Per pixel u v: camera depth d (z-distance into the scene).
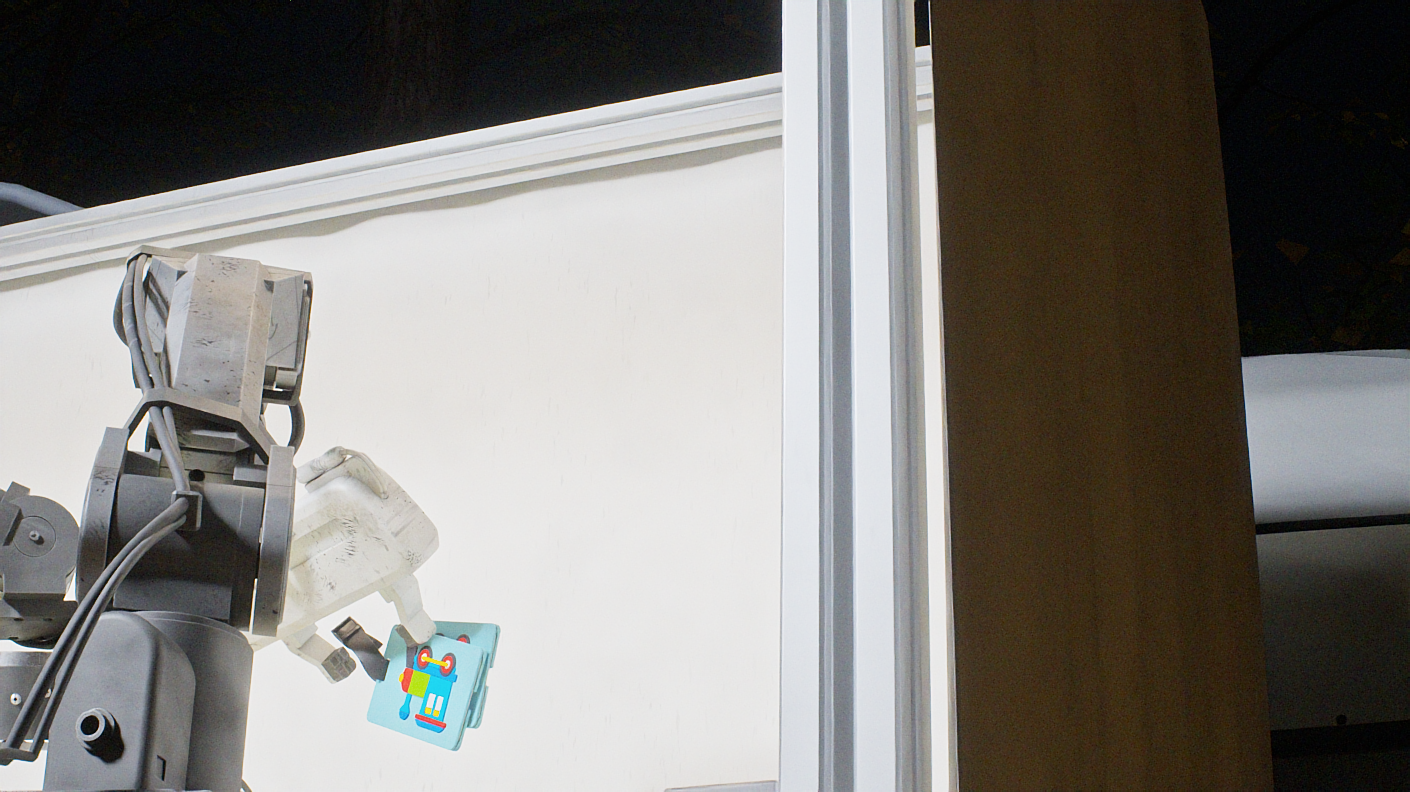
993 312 0.864
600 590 1.880
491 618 1.899
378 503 1.397
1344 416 2.687
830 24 0.830
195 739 0.855
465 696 1.403
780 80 1.957
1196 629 1.255
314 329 2.111
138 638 0.839
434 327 2.053
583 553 1.900
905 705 0.708
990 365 0.851
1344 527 2.543
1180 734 1.084
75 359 2.189
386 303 2.076
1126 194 1.193
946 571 0.755
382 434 2.018
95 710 0.823
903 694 0.707
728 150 2.016
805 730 0.709
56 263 2.223
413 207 2.114
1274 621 2.568
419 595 1.446
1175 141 1.477
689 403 1.924
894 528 0.728
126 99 20.647
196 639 0.870
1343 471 2.615
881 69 0.803
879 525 0.729
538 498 1.933
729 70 29.120
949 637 0.741
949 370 0.752
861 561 0.726
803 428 0.754
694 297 1.967
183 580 0.887
